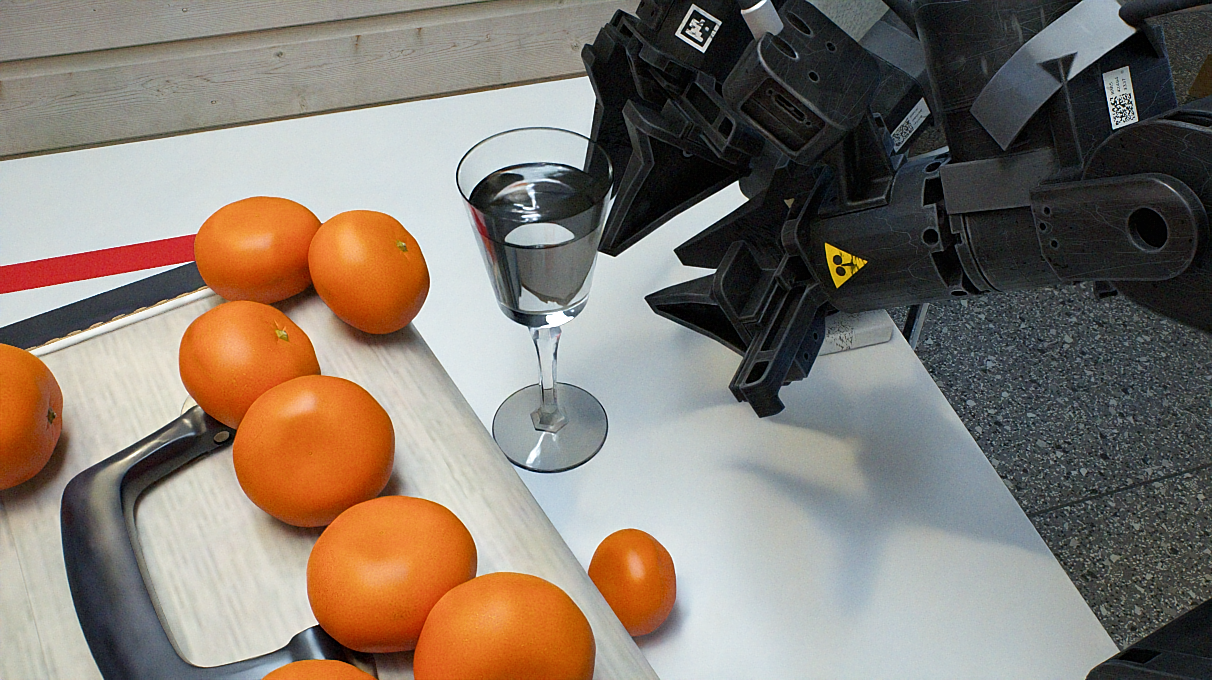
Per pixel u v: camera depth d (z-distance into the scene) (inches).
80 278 28.95
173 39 31.61
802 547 22.85
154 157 32.97
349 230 16.06
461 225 30.65
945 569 22.47
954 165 14.44
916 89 22.96
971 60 13.71
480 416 25.47
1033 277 14.64
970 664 20.94
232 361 14.27
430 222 30.75
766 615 21.68
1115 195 12.01
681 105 18.43
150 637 12.59
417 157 33.03
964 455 24.66
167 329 17.10
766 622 21.57
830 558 22.65
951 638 21.33
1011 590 22.12
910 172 15.55
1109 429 65.12
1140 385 67.72
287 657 12.48
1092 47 12.81
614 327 27.66
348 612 12.01
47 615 13.45
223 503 14.67
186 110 33.31
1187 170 11.38
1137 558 58.57
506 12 33.96
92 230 30.44
